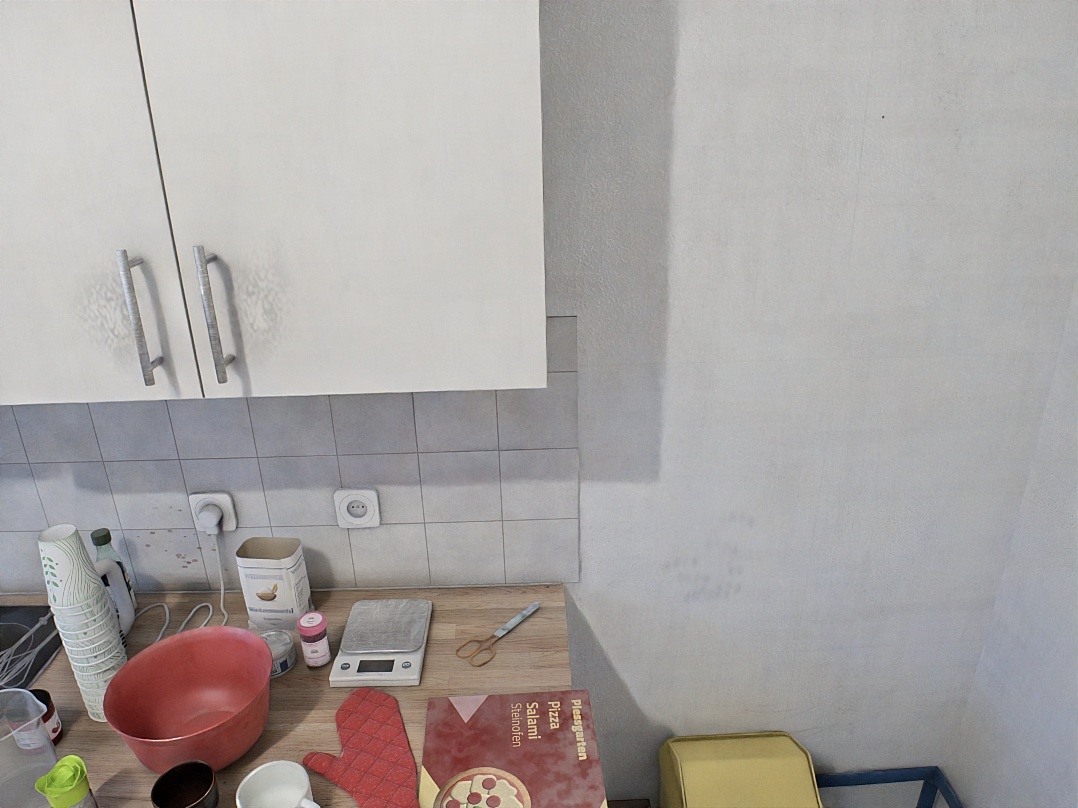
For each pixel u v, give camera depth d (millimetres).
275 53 796
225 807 998
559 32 1109
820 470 1399
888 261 1250
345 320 911
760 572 1484
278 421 1333
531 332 922
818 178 1197
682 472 1395
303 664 1270
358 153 838
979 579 1504
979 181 1201
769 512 1432
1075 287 1267
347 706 1164
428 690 1208
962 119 1164
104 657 1114
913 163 1189
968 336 1303
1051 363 1326
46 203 850
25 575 1451
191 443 1346
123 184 844
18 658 1276
